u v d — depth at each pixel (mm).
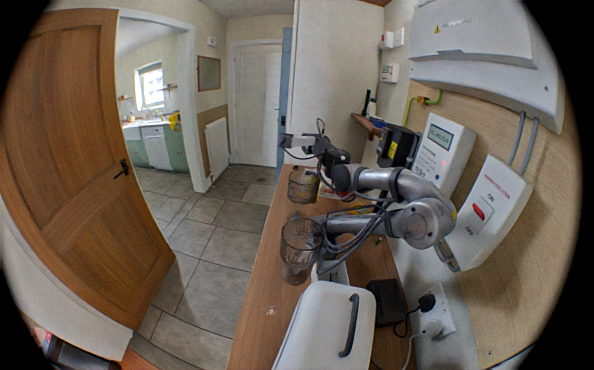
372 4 506
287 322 340
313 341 159
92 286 398
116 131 632
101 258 528
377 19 555
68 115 287
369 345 146
